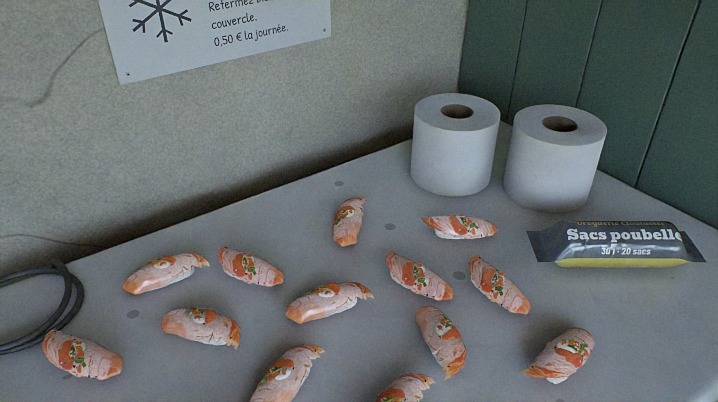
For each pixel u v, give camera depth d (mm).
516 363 533
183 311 558
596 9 763
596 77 797
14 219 691
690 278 628
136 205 776
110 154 721
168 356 540
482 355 541
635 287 616
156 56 689
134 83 696
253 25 743
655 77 728
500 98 958
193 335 542
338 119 912
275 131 852
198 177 812
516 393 506
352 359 537
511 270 637
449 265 644
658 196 780
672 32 693
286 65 808
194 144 783
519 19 872
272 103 825
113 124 705
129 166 743
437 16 930
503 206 737
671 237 609
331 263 647
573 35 805
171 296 604
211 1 696
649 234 611
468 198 752
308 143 900
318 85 857
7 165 657
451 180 740
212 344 551
